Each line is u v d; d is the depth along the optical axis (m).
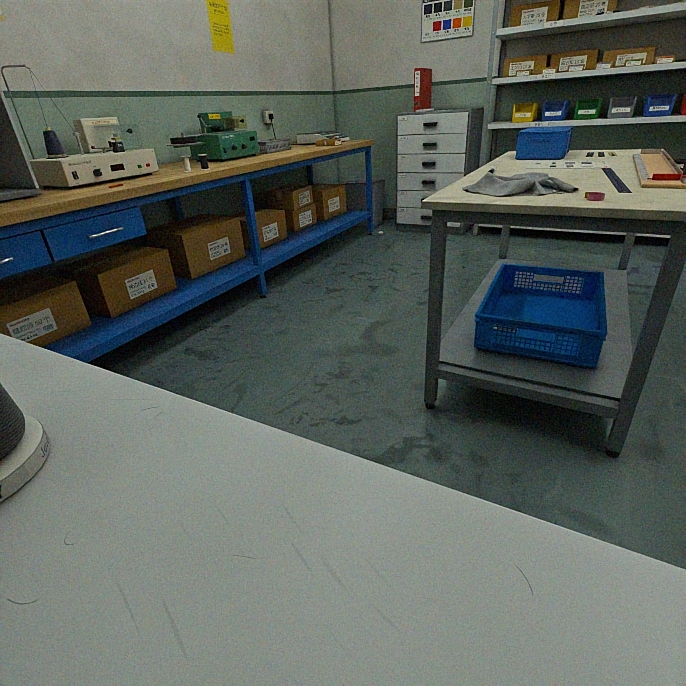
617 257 3.023
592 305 1.861
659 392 1.652
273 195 3.269
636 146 3.246
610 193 1.207
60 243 1.608
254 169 2.405
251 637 0.123
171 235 2.400
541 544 0.144
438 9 3.462
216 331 2.358
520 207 1.155
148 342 2.290
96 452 0.197
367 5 3.702
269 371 1.957
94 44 2.209
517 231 3.766
